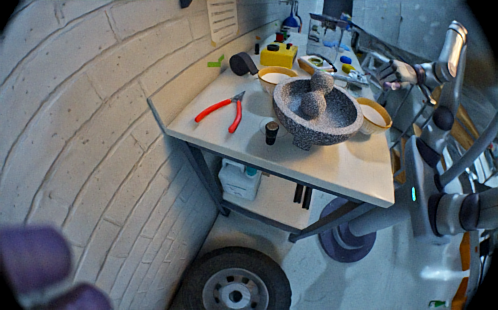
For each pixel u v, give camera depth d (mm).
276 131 303
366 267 774
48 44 72
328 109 340
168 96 367
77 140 191
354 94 379
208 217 969
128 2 163
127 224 356
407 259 693
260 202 871
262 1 648
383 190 260
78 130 188
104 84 212
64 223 169
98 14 127
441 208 211
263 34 794
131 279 379
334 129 243
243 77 532
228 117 406
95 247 247
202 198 803
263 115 404
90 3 98
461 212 126
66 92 143
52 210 143
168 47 318
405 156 465
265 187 923
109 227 294
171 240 608
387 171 285
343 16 4687
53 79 110
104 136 249
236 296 779
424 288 427
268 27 825
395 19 1084
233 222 1090
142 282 440
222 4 404
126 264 357
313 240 969
